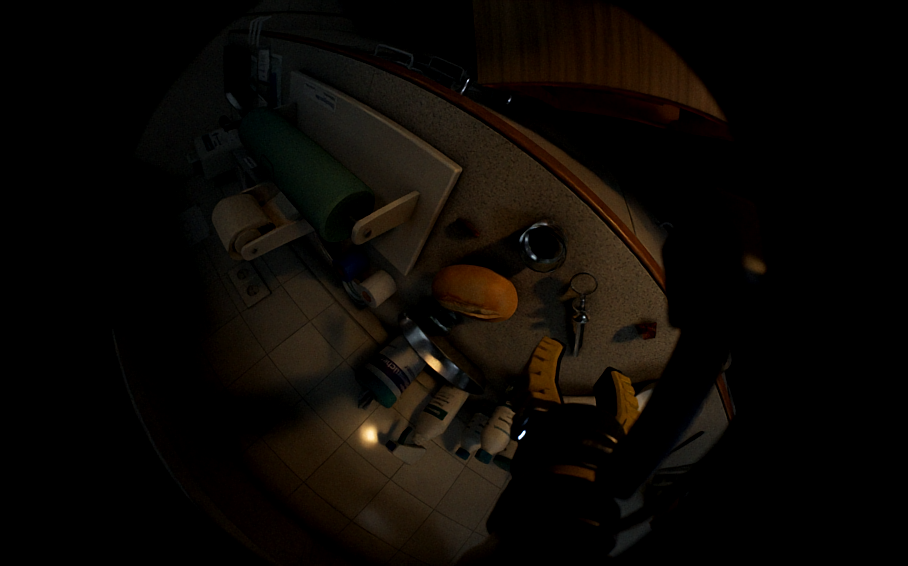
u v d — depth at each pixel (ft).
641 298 0.629
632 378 0.795
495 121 0.646
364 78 0.782
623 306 0.690
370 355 1.968
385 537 1.141
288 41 0.832
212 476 0.670
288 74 1.008
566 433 0.215
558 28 0.546
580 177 0.990
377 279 1.484
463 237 0.991
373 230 0.824
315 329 1.895
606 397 0.368
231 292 1.714
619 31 0.409
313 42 0.772
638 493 1.919
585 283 0.750
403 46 2.193
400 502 1.361
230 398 1.296
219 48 1.135
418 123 0.791
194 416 0.959
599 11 0.392
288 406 1.478
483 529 1.369
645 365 0.724
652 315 0.624
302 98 0.971
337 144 1.024
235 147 1.942
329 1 1.571
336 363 1.817
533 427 0.267
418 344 1.674
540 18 0.551
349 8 1.685
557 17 0.511
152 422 0.463
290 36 0.823
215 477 0.687
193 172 2.063
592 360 0.899
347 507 1.207
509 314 0.913
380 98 0.808
